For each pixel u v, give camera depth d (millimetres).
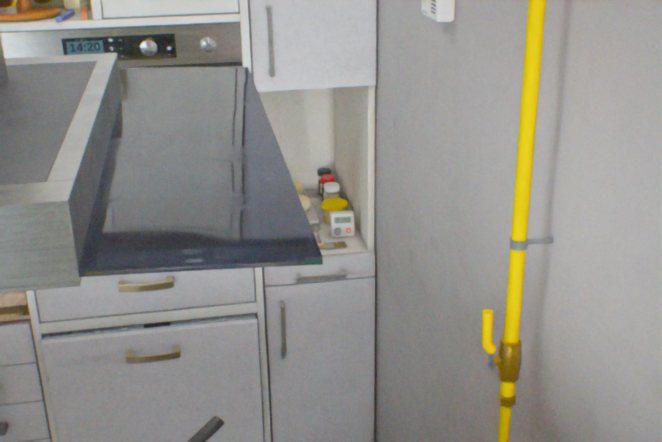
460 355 1659
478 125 1443
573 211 1102
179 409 2419
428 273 1849
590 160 1042
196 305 2327
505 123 1317
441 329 1781
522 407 1345
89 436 2405
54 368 2286
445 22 1580
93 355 2290
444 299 1740
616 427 1032
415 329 2008
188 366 2361
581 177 1071
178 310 2319
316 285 2383
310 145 2809
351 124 2488
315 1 2079
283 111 2748
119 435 2422
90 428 2393
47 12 2008
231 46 2071
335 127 2776
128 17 2017
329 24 2107
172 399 2400
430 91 1717
